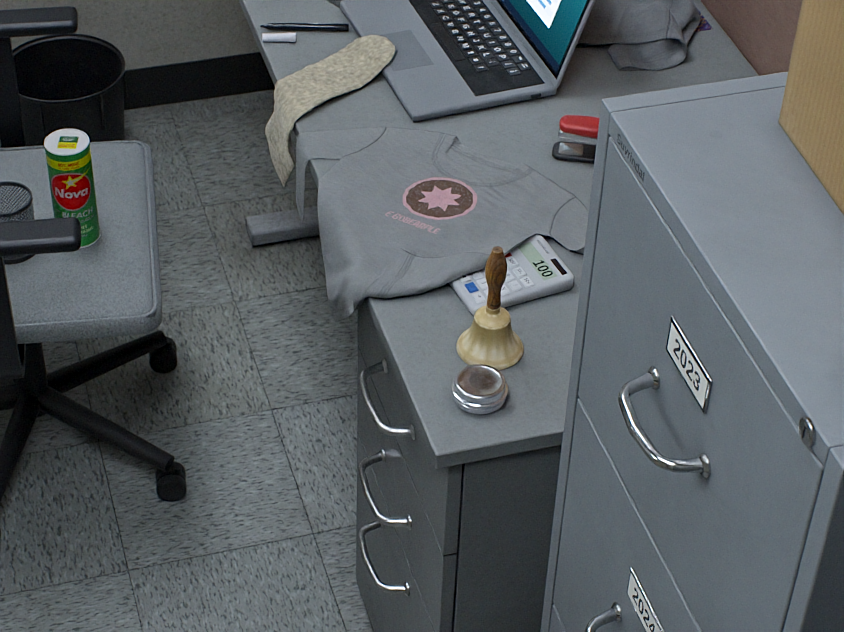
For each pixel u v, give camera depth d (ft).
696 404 4.856
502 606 7.565
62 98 11.960
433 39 8.861
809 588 4.354
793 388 4.262
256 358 10.701
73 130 8.783
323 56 8.817
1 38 9.437
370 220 7.832
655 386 5.104
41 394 9.855
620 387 5.426
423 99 8.465
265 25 8.967
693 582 5.111
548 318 7.384
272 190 11.947
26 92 11.760
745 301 4.497
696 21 9.080
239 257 11.410
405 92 8.505
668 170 4.906
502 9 9.026
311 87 8.552
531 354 7.215
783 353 4.354
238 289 11.173
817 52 4.780
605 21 9.077
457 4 9.110
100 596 9.301
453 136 8.285
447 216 7.868
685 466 4.844
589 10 8.335
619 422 5.489
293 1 9.196
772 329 4.420
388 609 8.570
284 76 8.676
